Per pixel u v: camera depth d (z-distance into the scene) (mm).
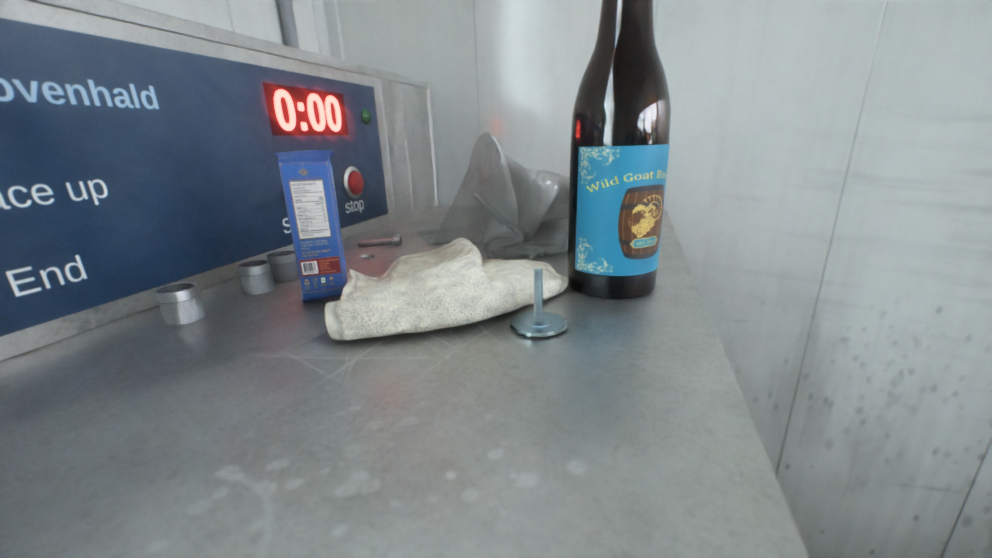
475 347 261
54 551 136
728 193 730
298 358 254
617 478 158
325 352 260
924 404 752
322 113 511
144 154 329
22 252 266
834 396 791
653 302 322
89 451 181
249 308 335
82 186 293
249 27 670
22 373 246
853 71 631
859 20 611
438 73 801
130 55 315
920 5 588
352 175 561
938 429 759
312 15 796
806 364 786
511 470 163
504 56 759
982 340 696
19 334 268
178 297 301
